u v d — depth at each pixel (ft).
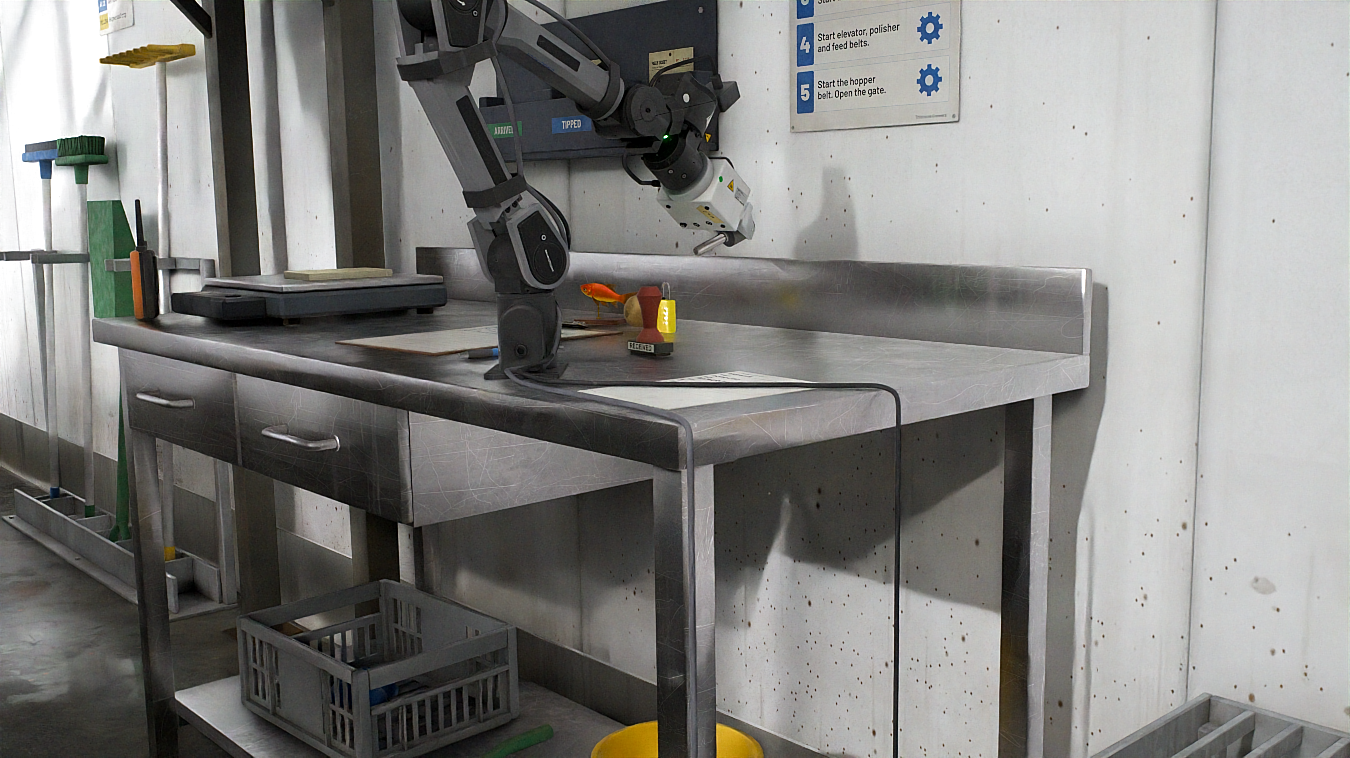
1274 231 4.451
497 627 6.973
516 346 4.391
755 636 6.654
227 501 11.220
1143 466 4.915
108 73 12.968
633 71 6.862
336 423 5.141
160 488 13.092
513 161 7.650
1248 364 4.568
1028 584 4.920
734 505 6.668
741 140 6.346
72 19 13.614
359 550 8.937
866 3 5.655
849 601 6.133
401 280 6.884
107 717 8.961
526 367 4.339
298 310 6.487
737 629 6.750
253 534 10.417
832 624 6.233
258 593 10.495
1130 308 4.885
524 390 4.140
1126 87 4.803
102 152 12.696
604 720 7.000
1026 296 4.985
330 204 9.675
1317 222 4.340
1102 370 5.001
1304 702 4.547
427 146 8.551
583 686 7.846
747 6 6.219
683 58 6.506
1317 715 4.517
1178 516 4.829
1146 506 4.923
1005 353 4.912
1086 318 4.820
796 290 5.895
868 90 5.698
